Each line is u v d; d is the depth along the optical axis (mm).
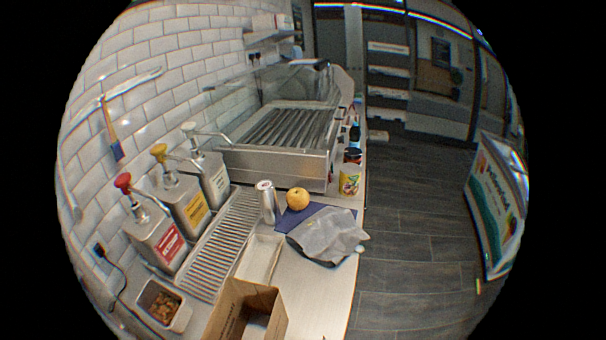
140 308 362
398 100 2829
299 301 480
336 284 511
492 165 1296
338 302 467
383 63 2585
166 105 678
